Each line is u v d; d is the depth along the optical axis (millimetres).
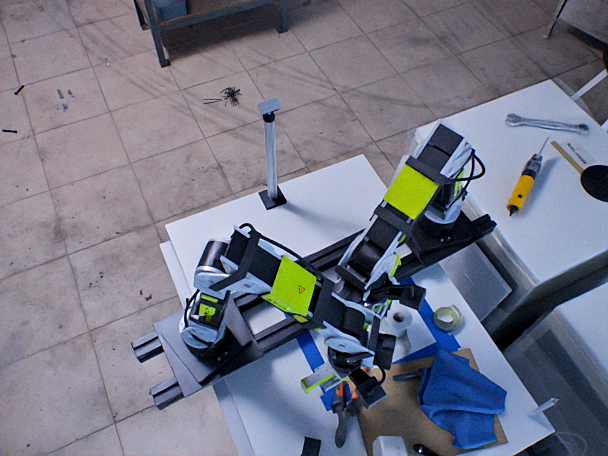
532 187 1506
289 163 2631
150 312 2175
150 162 2615
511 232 1419
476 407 1095
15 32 3145
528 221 1440
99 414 1947
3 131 2698
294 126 2772
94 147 2661
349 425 1091
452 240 1275
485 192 1492
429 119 2822
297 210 1388
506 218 1444
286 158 2649
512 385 1145
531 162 1489
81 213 2438
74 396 1981
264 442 1069
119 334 2119
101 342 2099
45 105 2816
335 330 827
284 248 791
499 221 1438
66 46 3085
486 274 1461
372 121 2805
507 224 1433
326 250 1276
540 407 1053
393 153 2683
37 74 2948
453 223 1250
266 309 1231
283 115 2815
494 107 1682
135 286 2238
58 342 2095
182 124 2762
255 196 1411
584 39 3227
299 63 3048
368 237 939
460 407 1089
